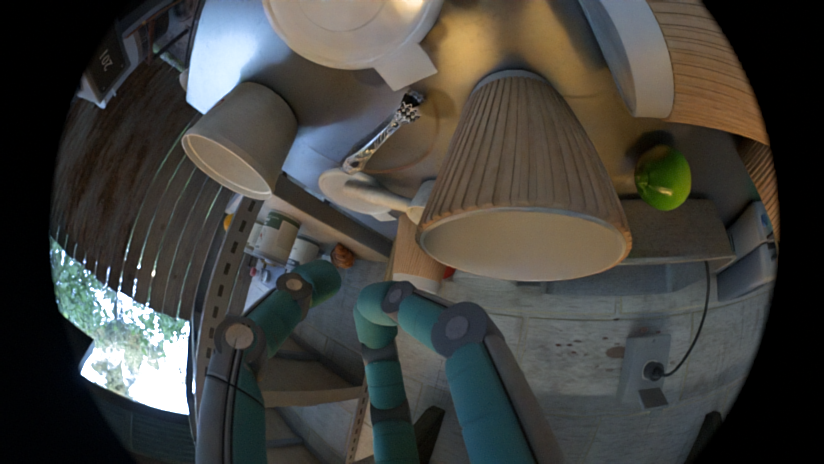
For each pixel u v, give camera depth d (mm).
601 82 84
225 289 252
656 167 85
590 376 257
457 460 292
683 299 182
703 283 151
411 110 131
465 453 296
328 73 133
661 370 124
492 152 70
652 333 210
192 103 154
